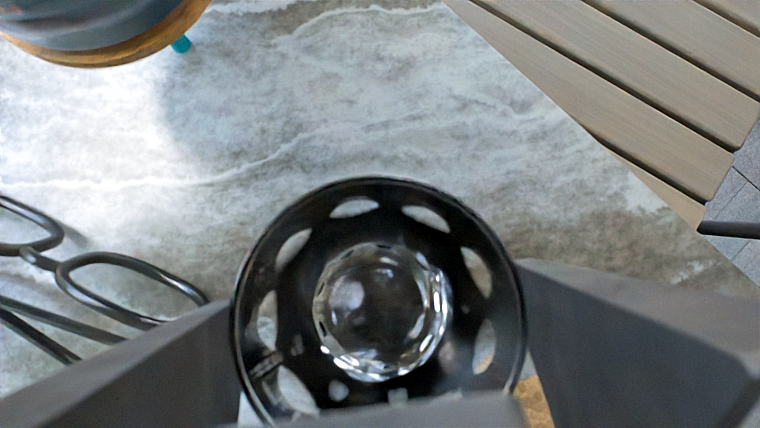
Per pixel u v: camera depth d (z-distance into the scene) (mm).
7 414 67
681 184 555
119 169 230
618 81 573
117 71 236
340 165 230
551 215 226
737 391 54
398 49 236
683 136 560
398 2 239
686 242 224
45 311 198
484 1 584
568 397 110
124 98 234
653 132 561
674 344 66
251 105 234
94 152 231
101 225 227
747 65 569
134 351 95
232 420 128
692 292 83
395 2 239
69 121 233
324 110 233
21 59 237
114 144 232
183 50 234
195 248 225
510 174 228
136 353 93
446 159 229
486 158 229
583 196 227
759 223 812
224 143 231
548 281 113
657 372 71
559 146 230
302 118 233
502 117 232
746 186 1305
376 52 236
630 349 78
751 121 561
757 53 571
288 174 229
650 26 576
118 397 78
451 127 231
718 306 73
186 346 106
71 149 232
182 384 102
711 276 222
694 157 557
